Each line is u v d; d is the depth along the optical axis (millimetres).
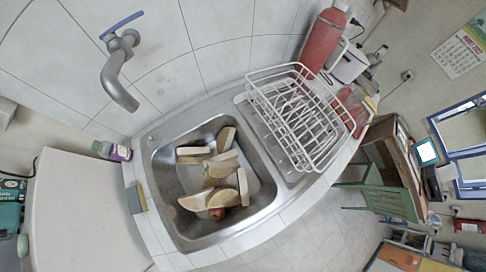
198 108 368
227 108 365
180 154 362
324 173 284
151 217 235
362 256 501
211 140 473
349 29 316
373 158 923
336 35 200
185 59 240
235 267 684
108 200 214
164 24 133
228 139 405
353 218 770
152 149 315
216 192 313
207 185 392
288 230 832
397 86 397
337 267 532
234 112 359
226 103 373
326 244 703
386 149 690
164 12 111
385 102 585
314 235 774
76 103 105
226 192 329
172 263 180
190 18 150
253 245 217
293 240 781
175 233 222
